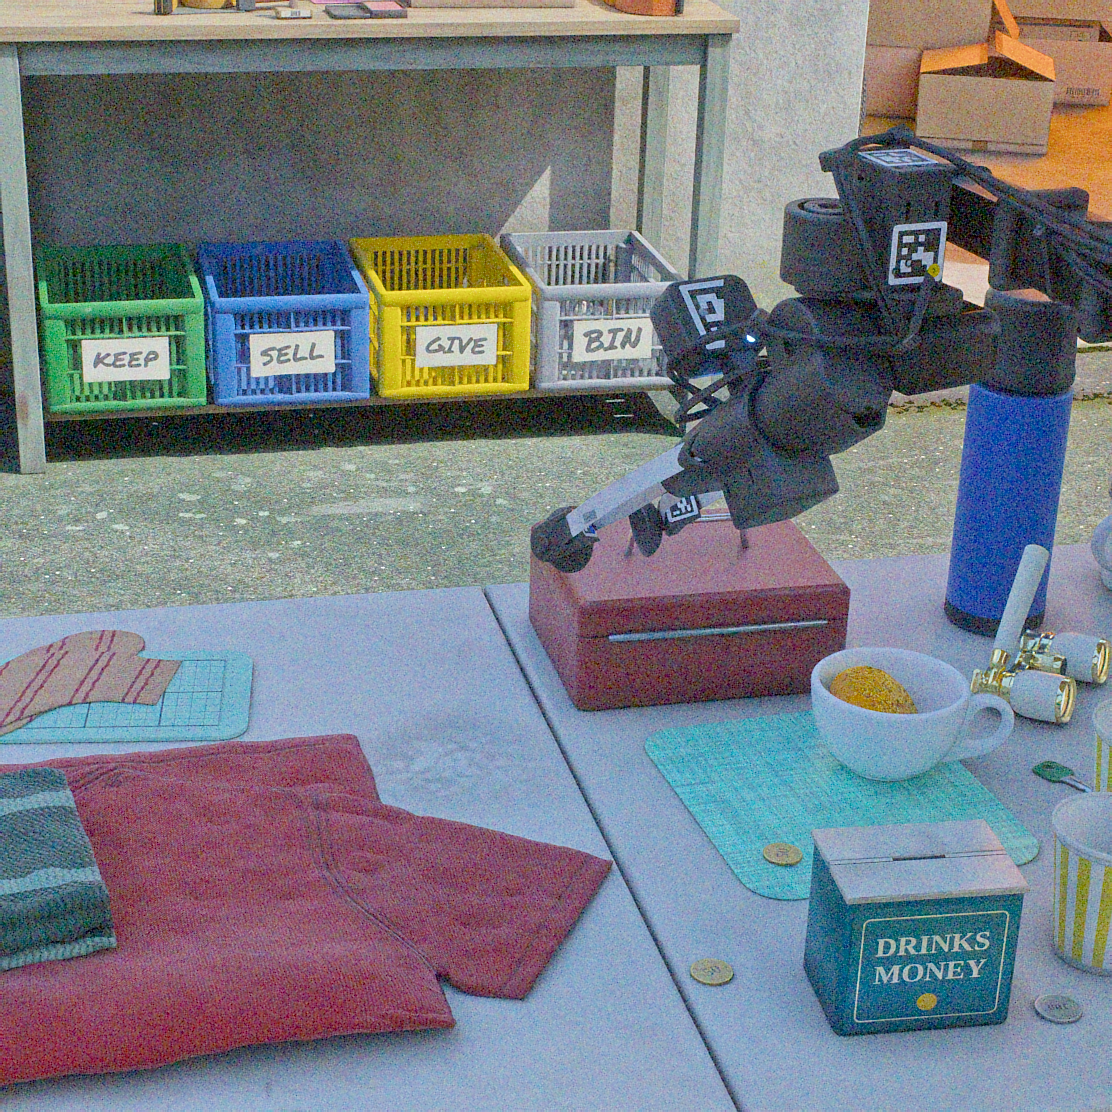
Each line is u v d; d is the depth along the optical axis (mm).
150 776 1382
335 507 3766
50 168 4110
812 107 4413
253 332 3862
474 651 1586
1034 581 1533
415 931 1223
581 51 3801
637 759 1442
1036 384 1552
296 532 3656
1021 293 1553
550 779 1414
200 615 1629
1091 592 1717
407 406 4267
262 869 1282
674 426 4198
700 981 1205
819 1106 1108
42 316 3772
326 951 1177
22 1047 1093
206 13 3704
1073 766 1451
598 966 1218
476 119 4262
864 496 3886
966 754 1430
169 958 1176
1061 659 1530
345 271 4097
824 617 1515
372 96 4196
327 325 3896
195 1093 1103
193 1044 1106
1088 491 3941
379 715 1489
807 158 4455
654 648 1493
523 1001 1185
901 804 1393
